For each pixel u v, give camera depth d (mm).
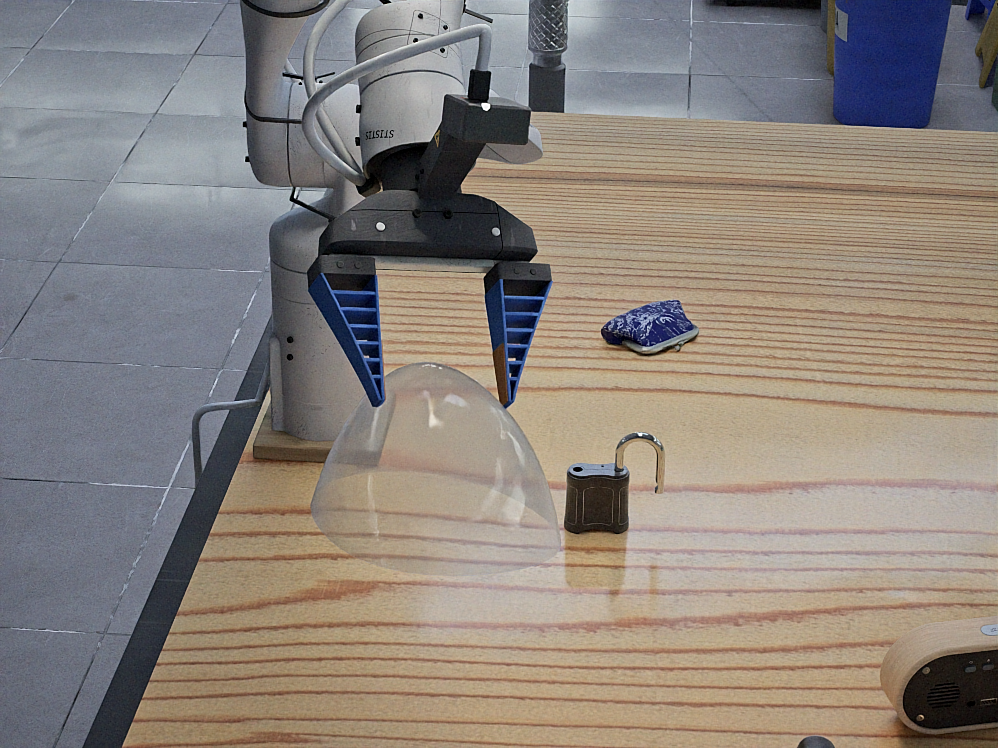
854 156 2623
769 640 1700
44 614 3167
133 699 1627
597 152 2627
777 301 2255
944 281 2304
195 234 4403
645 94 5170
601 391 2071
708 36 5563
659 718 1607
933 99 4991
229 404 1999
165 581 1772
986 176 2570
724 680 1651
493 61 5371
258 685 1639
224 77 5247
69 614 3168
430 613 1729
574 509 1829
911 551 1820
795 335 2184
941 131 2702
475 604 1741
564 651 1684
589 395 2064
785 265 2336
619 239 2394
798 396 2066
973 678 1571
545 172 2567
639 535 1838
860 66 4889
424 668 1661
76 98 5106
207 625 1711
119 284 4185
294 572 1781
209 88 5177
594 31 5588
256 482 1911
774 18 5700
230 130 4928
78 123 4958
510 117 1246
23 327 4013
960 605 1747
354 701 1623
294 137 1808
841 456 1963
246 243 4365
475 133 1241
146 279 4207
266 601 1742
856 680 1653
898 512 1876
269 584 1764
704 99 5143
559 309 2232
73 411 3724
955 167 2595
